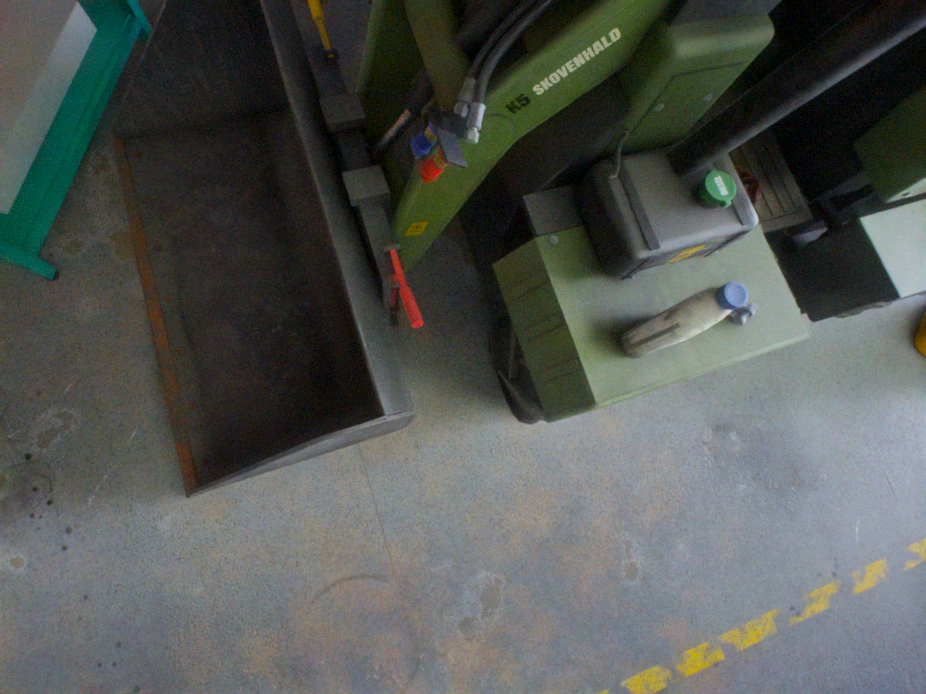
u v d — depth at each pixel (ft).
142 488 4.506
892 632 5.193
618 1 2.142
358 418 4.799
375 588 4.586
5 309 4.697
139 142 5.141
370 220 3.400
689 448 5.352
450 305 5.347
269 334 4.867
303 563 4.550
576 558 4.910
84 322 4.771
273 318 4.910
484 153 2.959
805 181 4.361
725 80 2.623
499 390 5.202
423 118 3.156
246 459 4.568
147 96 4.729
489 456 5.024
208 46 4.424
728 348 3.194
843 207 4.725
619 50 2.454
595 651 4.731
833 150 4.059
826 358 5.866
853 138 3.888
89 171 5.126
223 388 4.685
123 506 4.450
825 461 5.547
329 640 4.433
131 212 4.943
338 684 4.363
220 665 4.270
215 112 5.182
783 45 4.212
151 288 4.796
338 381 4.855
